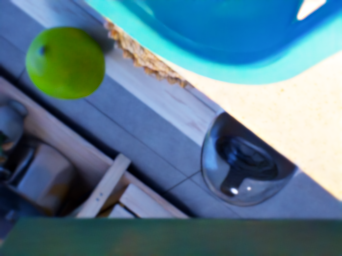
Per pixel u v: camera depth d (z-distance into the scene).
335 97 0.412
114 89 2.394
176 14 0.288
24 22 2.357
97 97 2.482
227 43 0.281
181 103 0.761
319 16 0.241
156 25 0.285
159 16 0.286
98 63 0.723
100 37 0.744
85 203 2.622
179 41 0.285
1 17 2.402
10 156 2.802
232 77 0.279
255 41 0.274
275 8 0.278
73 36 0.714
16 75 2.641
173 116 0.787
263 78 0.271
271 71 0.266
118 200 2.670
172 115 0.786
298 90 0.423
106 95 2.445
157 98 0.776
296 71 0.259
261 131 0.470
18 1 0.767
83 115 2.620
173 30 0.286
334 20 0.234
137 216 2.707
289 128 0.453
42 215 2.737
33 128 2.750
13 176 2.719
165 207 2.705
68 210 3.059
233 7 0.288
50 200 2.745
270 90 0.435
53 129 2.677
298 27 0.252
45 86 0.718
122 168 2.678
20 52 2.508
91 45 0.721
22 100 2.626
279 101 0.439
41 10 0.759
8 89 2.616
